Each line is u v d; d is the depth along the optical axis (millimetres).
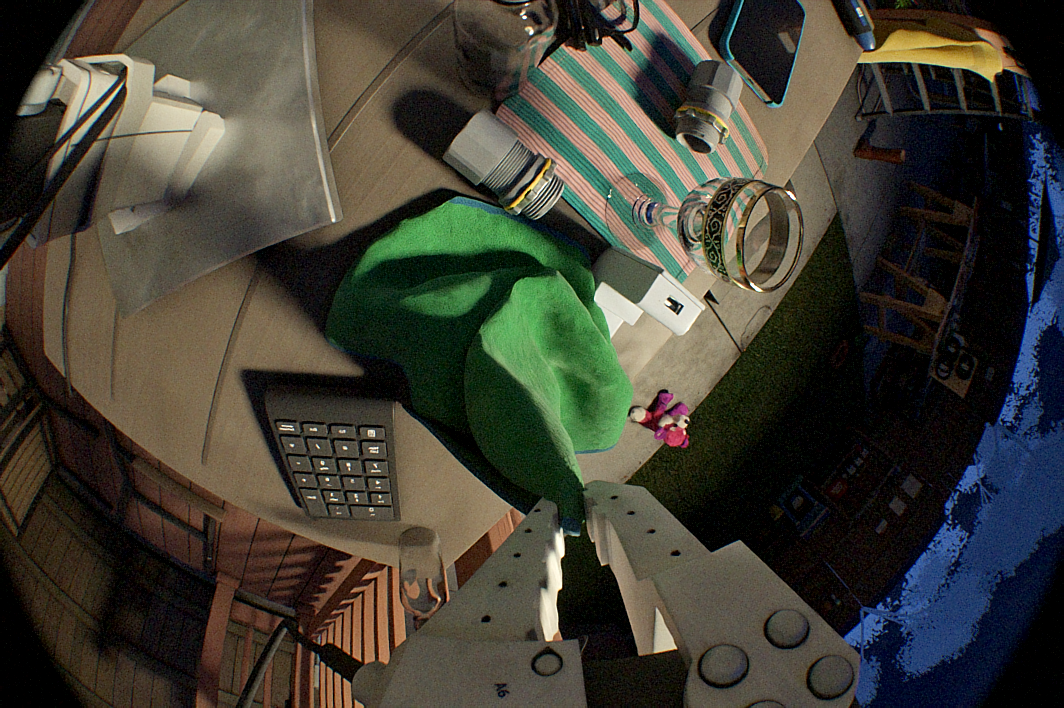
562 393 242
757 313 1617
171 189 91
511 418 119
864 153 1245
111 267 95
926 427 2339
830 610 2252
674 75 159
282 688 1235
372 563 851
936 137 1526
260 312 163
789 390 2077
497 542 467
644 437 1768
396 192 160
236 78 89
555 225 192
